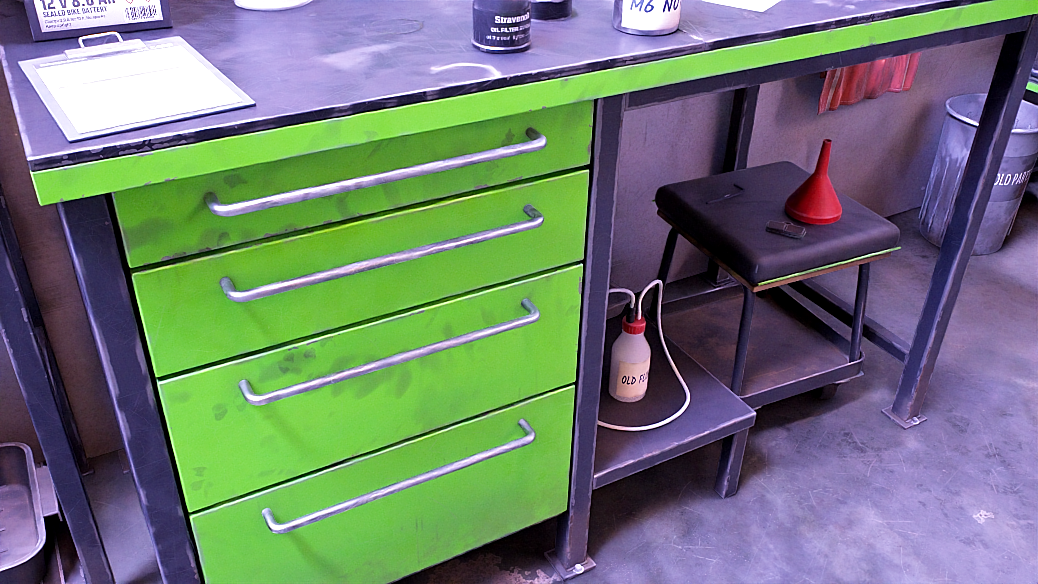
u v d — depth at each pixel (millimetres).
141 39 1055
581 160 1118
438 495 1284
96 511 1627
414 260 1069
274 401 1069
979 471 1751
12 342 1164
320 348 1065
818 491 1700
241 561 1165
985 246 2421
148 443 1014
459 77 969
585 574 1530
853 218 1681
